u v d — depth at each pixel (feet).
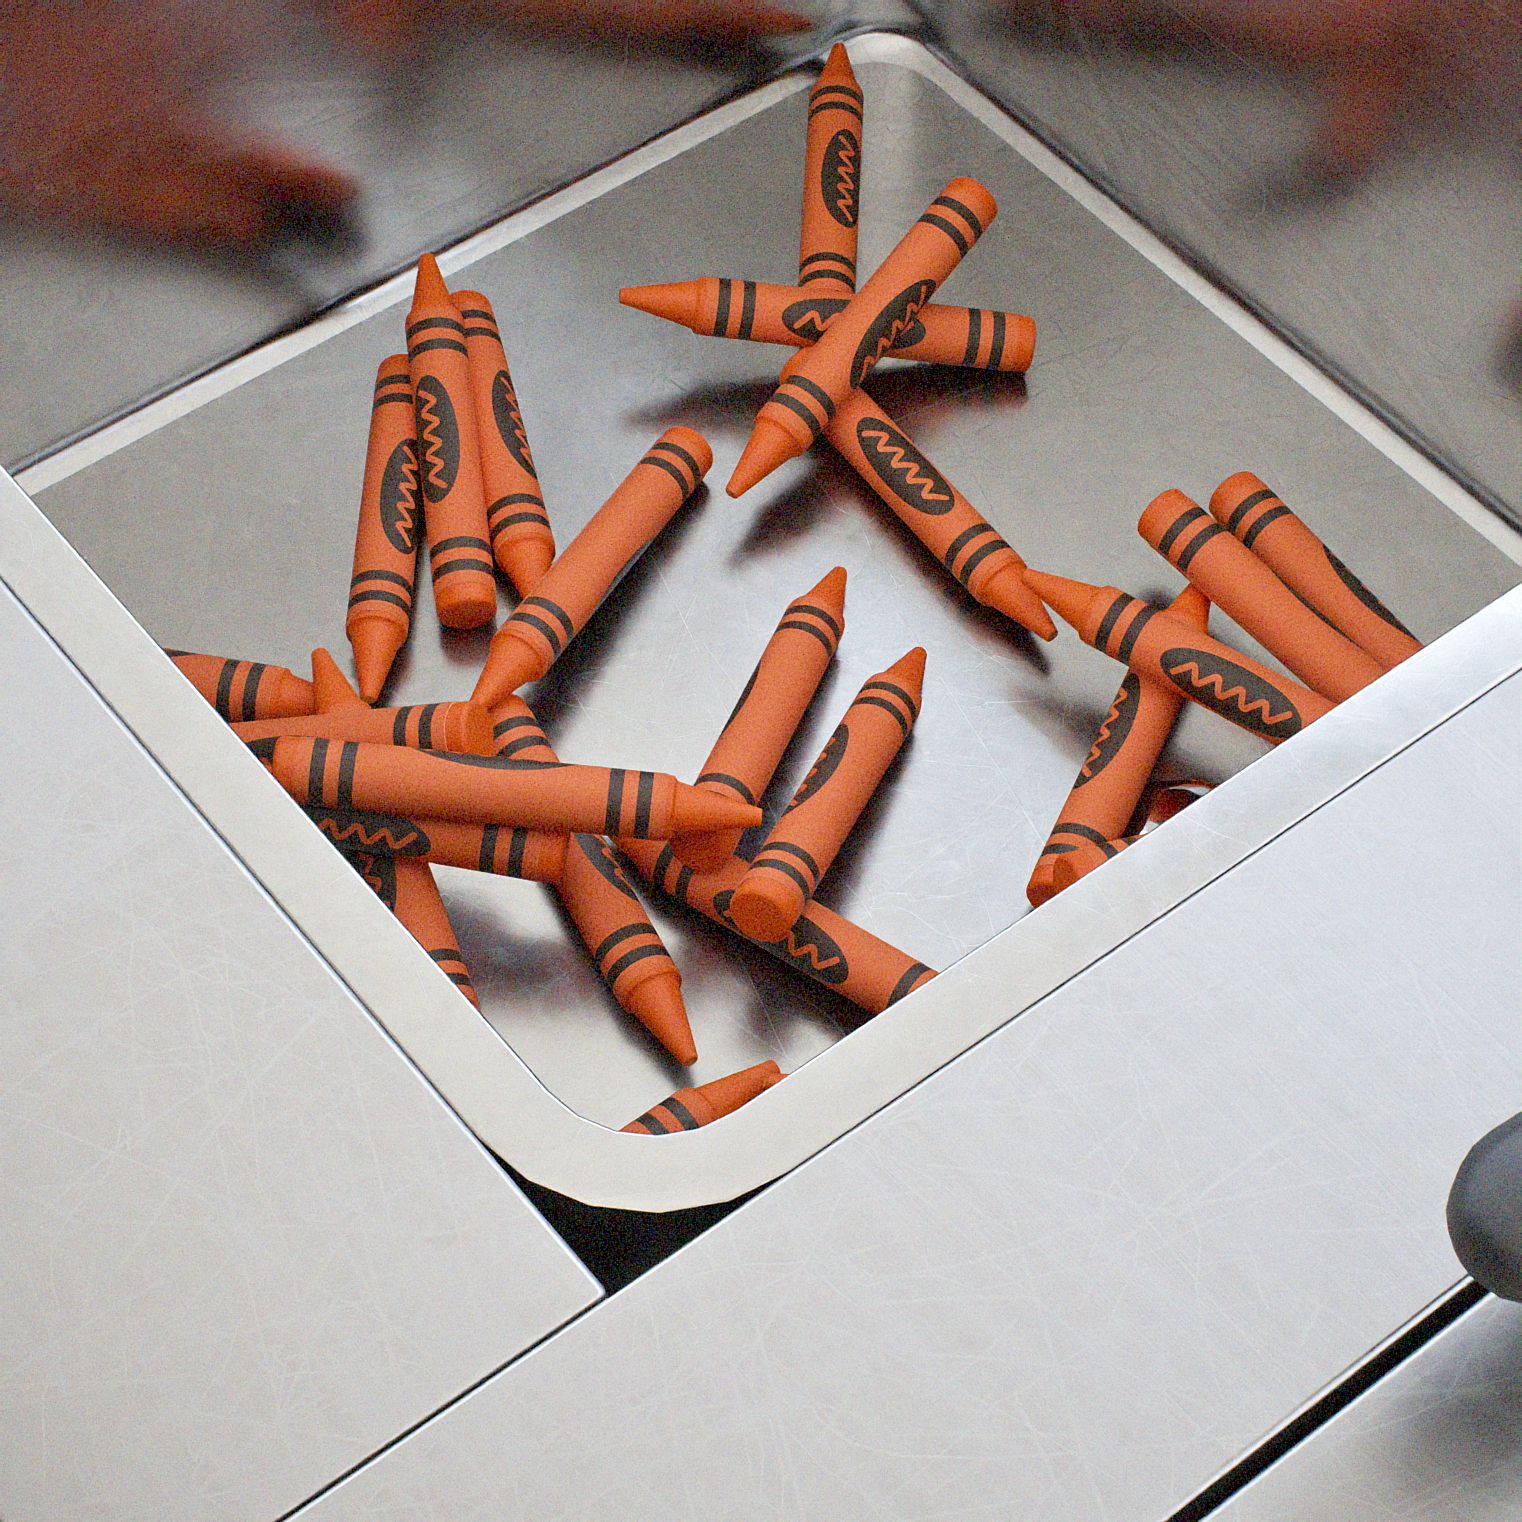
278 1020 1.505
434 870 2.359
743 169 2.803
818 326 2.608
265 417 2.623
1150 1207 1.452
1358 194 2.508
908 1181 1.458
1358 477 2.599
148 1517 1.358
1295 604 2.423
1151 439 2.621
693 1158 1.464
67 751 1.597
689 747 2.429
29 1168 1.457
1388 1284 1.430
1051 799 2.404
